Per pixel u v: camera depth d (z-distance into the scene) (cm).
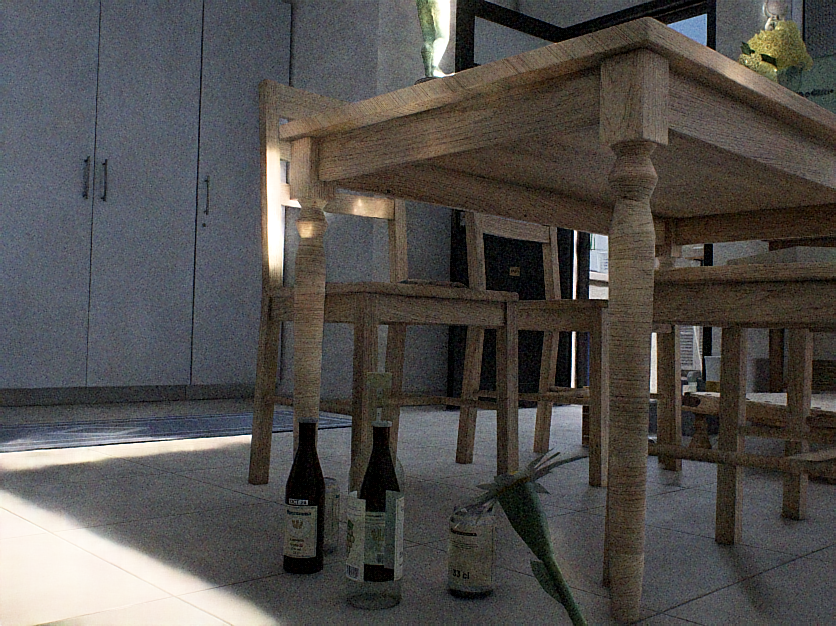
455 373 399.3
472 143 127.9
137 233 404.9
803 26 369.6
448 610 107.2
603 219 224.1
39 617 100.8
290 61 468.3
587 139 152.9
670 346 231.6
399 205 217.4
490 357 414.8
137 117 405.3
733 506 146.3
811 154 145.5
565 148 160.5
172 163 417.7
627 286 105.2
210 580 117.6
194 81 426.4
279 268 193.0
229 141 440.1
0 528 145.0
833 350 351.1
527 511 25.2
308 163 155.2
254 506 168.7
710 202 217.3
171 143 417.4
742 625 104.3
